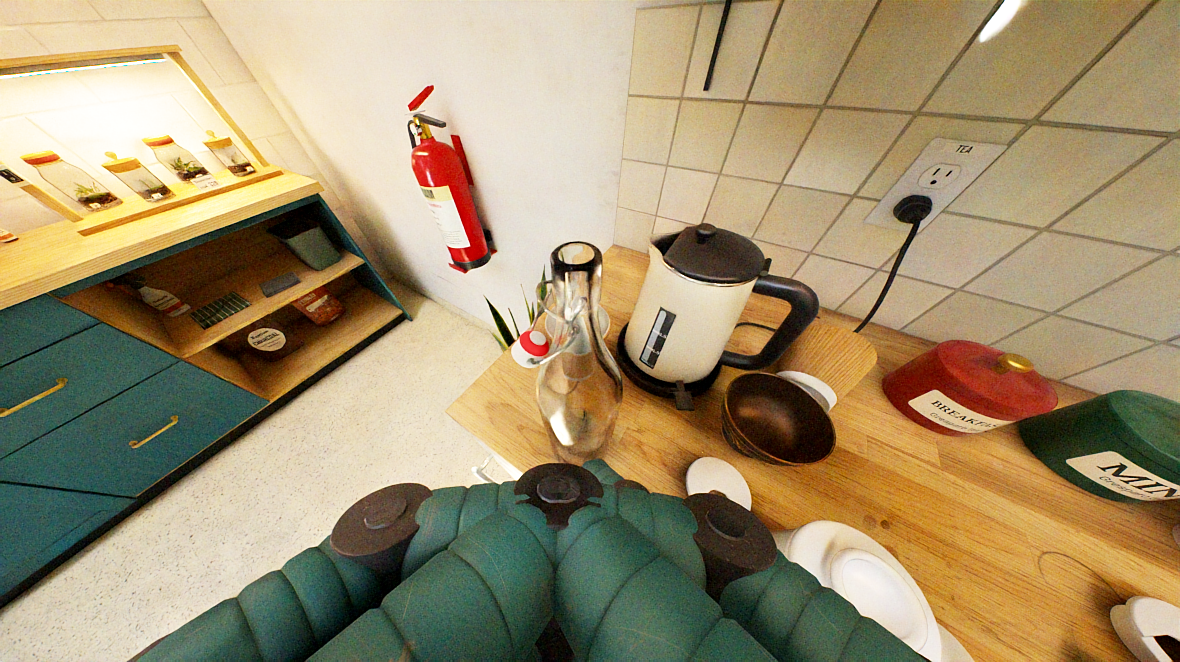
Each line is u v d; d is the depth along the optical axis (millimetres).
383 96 846
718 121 434
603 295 587
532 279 1066
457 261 970
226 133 1246
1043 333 382
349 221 1790
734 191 486
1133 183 272
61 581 1003
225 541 1070
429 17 594
